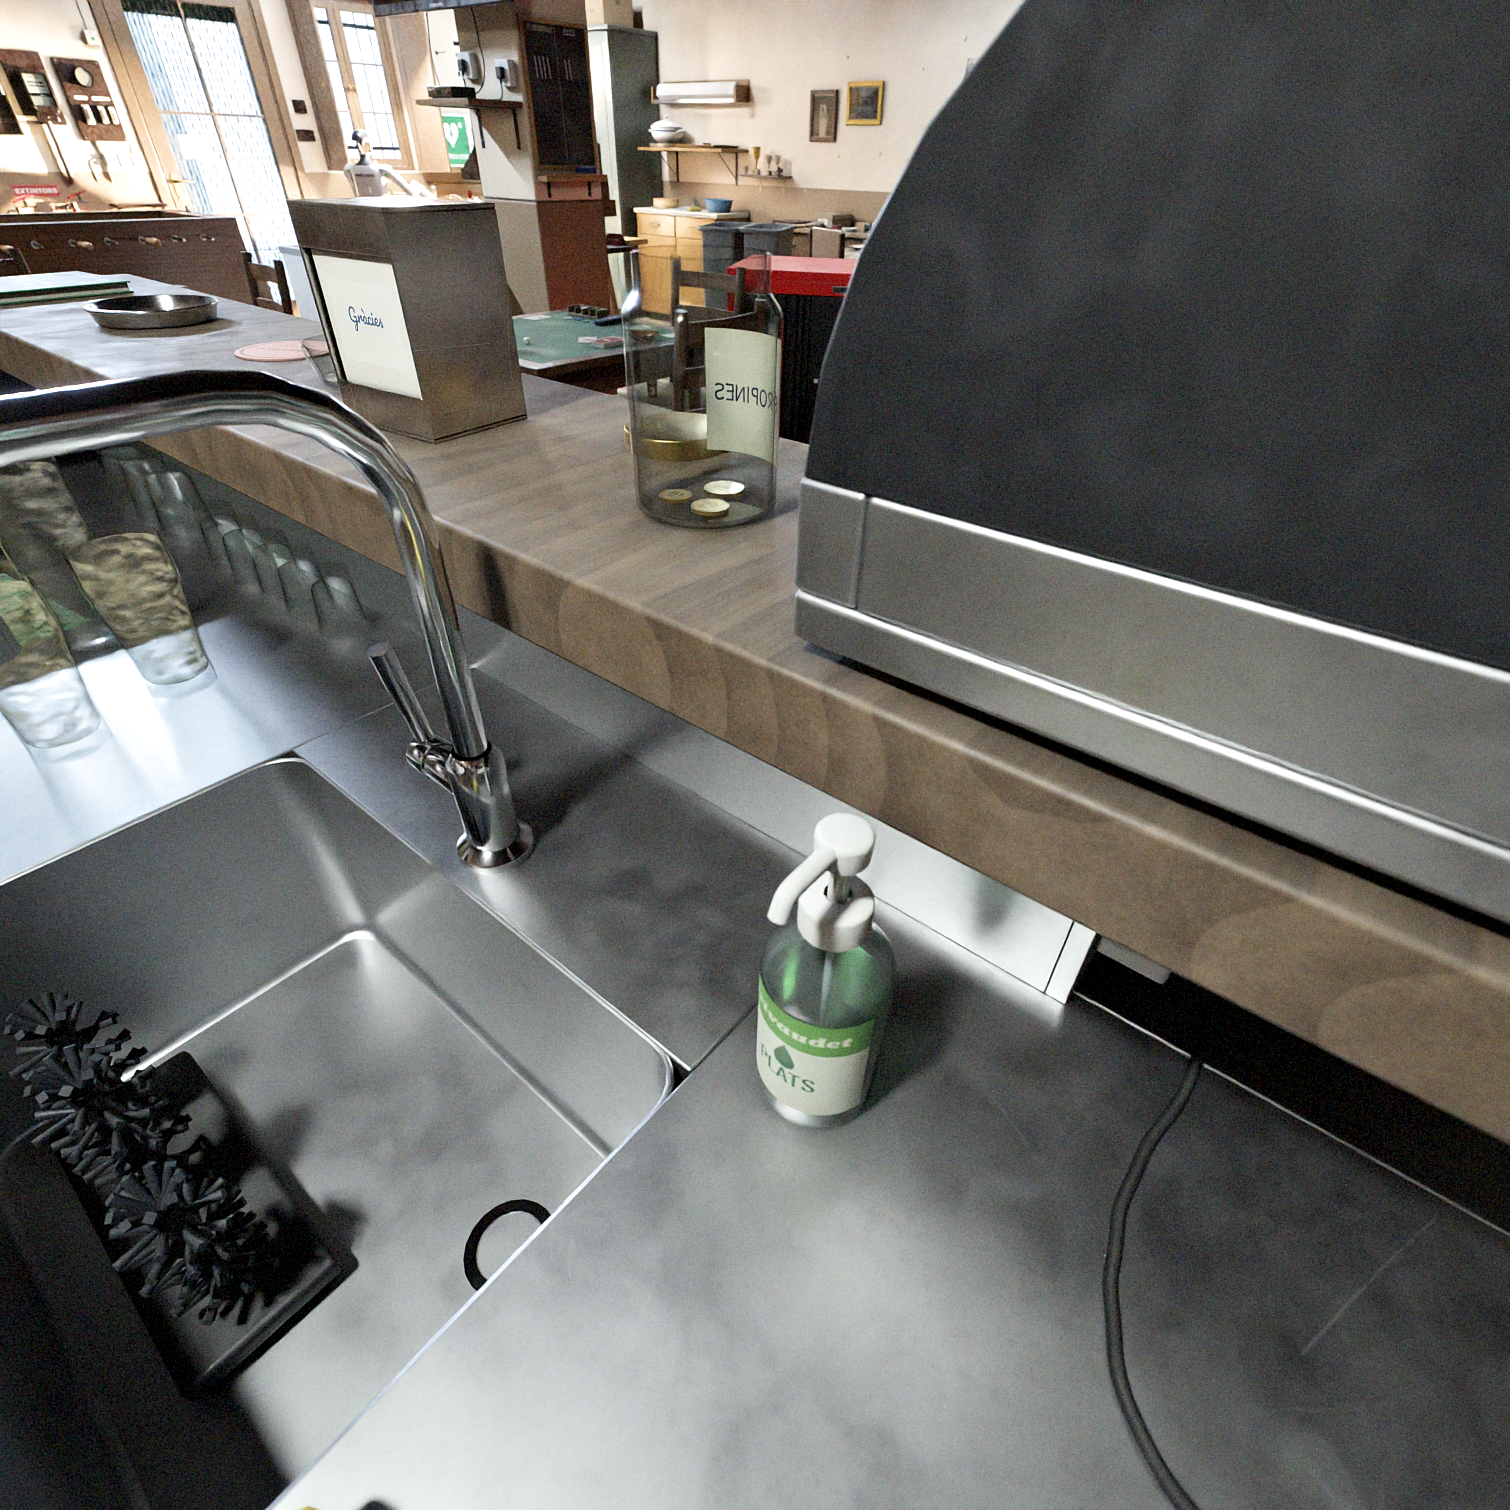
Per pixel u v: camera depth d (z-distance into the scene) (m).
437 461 0.528
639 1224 0.341
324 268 0.532
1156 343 0.199
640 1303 0.317
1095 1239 0.340
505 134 3.457
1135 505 0.220
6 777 0.569
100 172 5.372
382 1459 0.278
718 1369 0.301
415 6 3.170
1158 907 0.263
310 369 0.733
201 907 0.597
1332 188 0.166
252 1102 0.587
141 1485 0.419
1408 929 0.220
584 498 0.478
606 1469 0.277
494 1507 0.269
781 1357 0.304
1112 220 0.192
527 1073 0.605
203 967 0.618
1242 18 0.163
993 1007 0.431
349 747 0.605
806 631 0.322
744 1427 0.287
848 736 0.318
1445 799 0.206
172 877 0.571
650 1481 0.275
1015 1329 0.313
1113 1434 0.288
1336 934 0.229
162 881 0.566
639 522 0.449
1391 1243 0.341
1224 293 0.185
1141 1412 0.293
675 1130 0.374
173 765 0.583
